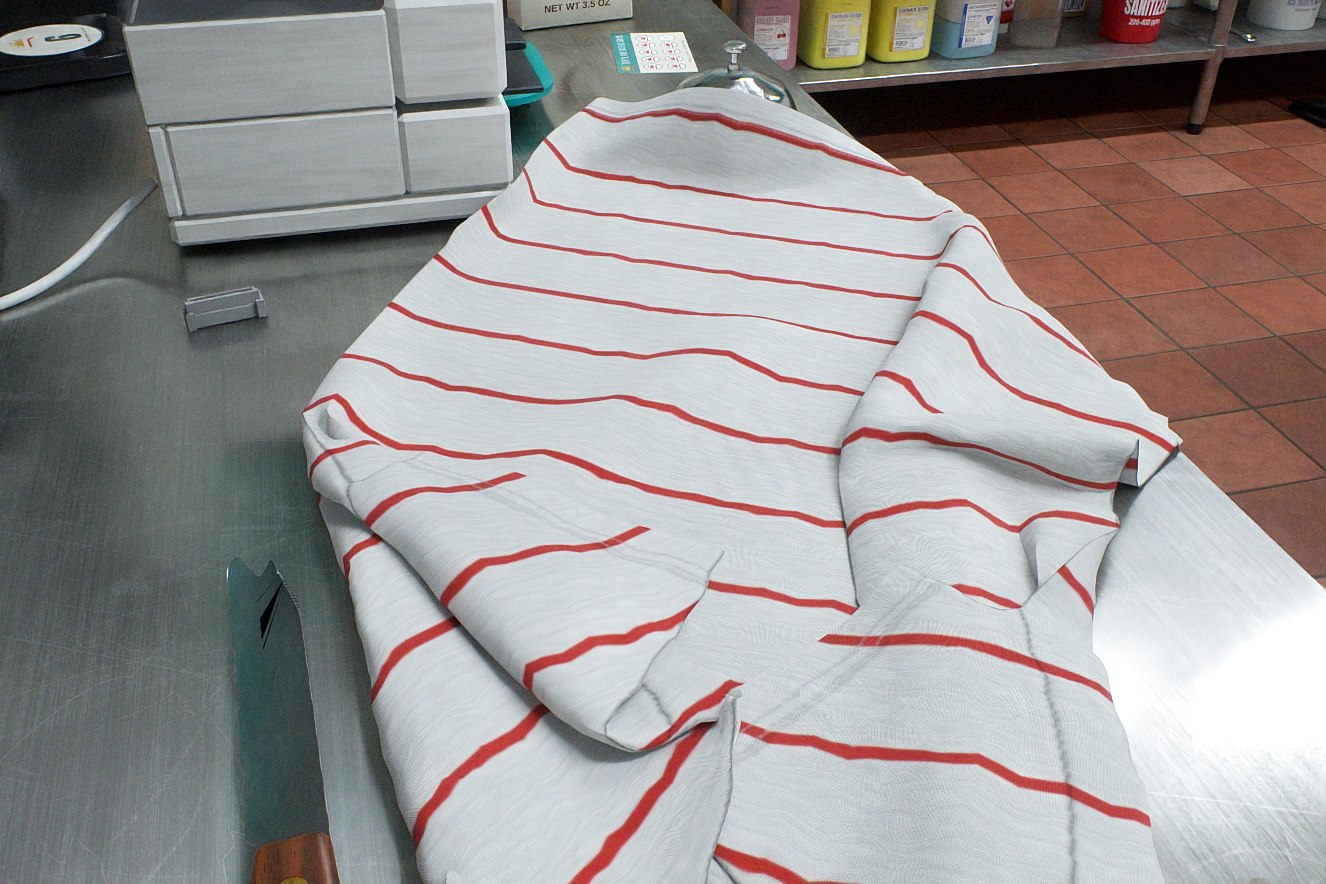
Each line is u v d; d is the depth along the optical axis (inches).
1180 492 18.60
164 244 24.75
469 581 15.53
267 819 13.19
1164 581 16.96
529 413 19.85
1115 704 15.12
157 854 13.18
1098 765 13.51
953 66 117.64
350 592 15.80
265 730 14.18
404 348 21.36
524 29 36.10
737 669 15.35
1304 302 99.43
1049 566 16.62
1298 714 15.03
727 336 21.31
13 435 19.36
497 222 24.99
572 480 18.10
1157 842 13.49
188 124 23.02
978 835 12.68
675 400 19.74
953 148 124.58
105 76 32.40
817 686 14.97
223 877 12.97
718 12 37.94
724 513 17.89
